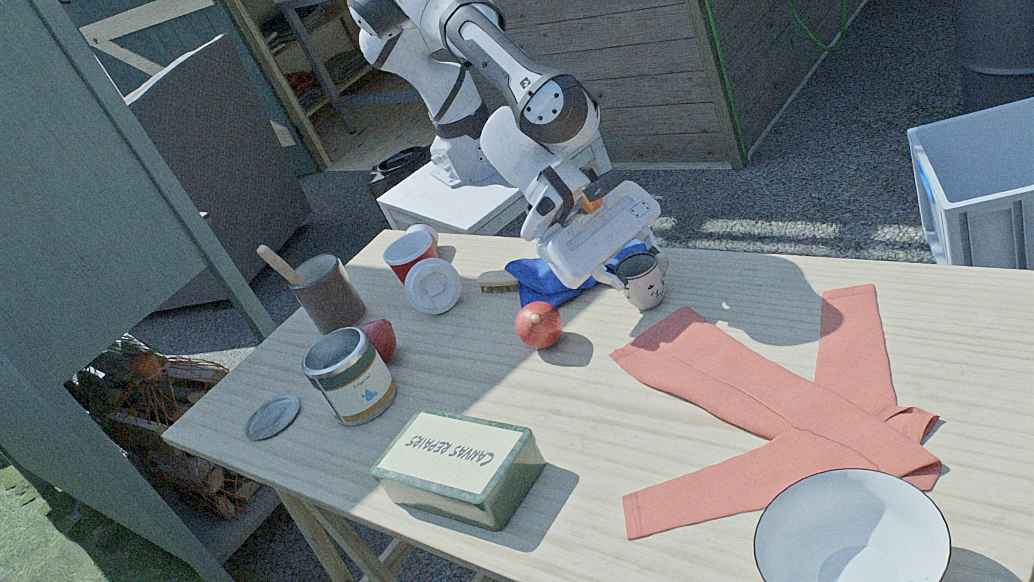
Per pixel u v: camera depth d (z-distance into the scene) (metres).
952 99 2.920
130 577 2.525
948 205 1.968
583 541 1.003
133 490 2.014
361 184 4.303
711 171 3.134
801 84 3.387
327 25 5.187
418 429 1.181
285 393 1.502
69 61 1.846
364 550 1.546
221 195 3.567
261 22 5.304
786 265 1.269
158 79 3.288
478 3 1.279
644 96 3.106
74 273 1.890
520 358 1.330
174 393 2.266
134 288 1.991
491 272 1.506
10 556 2.843
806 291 1.206
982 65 2.575
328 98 5.236
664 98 3.062
